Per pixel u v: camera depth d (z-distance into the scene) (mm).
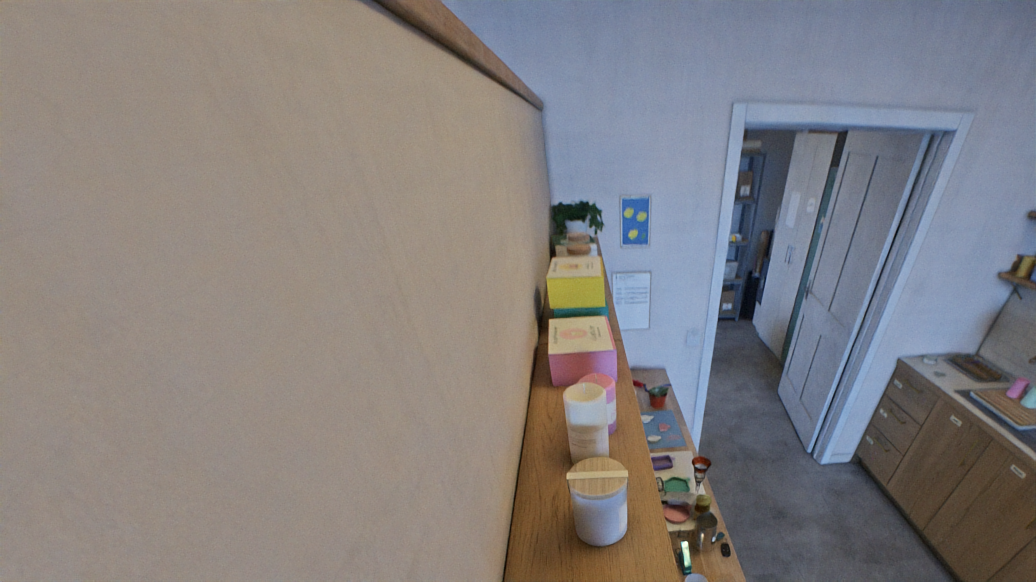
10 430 77
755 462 3268
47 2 82
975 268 2260
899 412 2684
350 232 212
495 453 498
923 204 2012
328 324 189
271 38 156
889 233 2220
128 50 101
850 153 2657
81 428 90
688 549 1367
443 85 381
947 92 1690
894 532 2704
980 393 2228
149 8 106
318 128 187
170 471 111
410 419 272
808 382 3362
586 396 559
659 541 522
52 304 85
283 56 163
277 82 159
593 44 1500
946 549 2385
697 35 1509
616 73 1566
